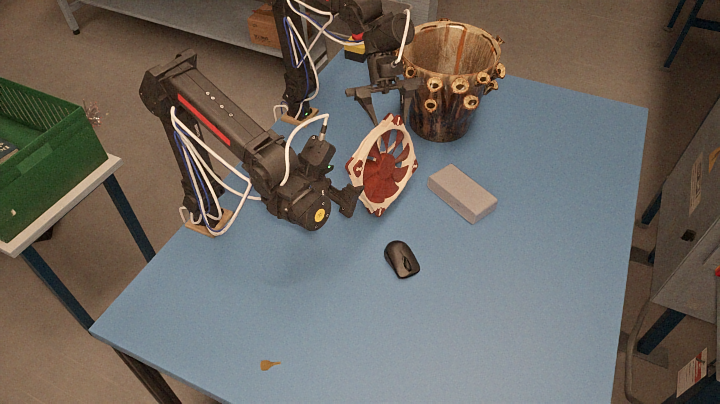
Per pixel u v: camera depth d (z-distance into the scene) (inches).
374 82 40.94
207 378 36.61
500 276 42.40
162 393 49.03
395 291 41.46
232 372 36.91
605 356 37.60
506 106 57.95
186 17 123.27
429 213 47.12
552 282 41.97
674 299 60.45
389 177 44.14
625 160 51.82
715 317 59.52
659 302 61.88
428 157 52.26
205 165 36.85
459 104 48.31
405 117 42.45
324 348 38.13
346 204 35.35
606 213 47.02
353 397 35.64
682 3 127.01
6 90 65.89
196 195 40.45
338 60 64.52
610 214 46.94
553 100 58.67
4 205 55.19
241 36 117.17
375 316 39.93
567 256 43.75
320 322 39.60
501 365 37.17
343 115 56.98
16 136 69.23
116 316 40.03
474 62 52.31
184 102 32.47
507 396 35.64
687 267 56.31
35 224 58.98
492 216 46.84
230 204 47.99
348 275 42.53
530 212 47.15
